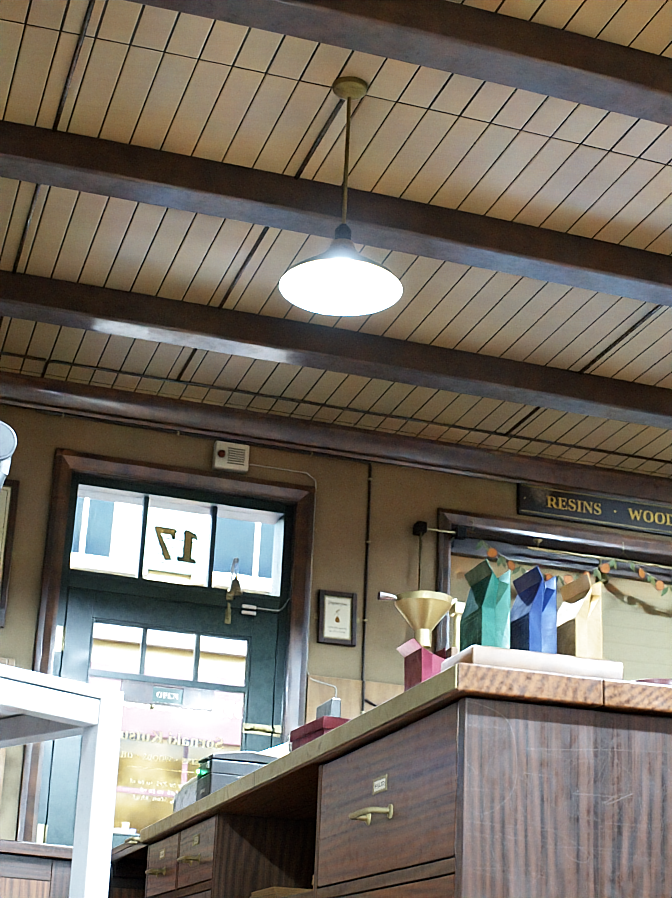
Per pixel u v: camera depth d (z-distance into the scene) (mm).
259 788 2949
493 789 2025
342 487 6715
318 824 2601
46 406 6391
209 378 6300
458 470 6900
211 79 4299
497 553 6791
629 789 2087
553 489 7016
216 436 6594
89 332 5926
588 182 4733
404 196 4868
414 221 4863
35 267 5429
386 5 3847
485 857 1990
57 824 5889
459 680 2041
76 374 6316
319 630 6437
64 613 6182
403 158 4655
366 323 5754
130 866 4570
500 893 1979
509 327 5731
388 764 2308
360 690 6407
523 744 2061
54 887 4520
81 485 6400
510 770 2042
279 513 6630
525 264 4999
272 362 6125
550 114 4391
